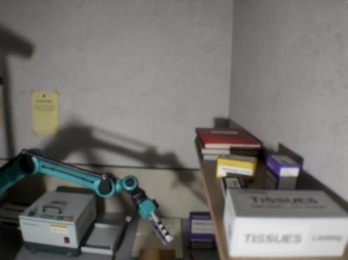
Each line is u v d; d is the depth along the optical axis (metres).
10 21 1.438
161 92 1.522
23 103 1.555
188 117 1.551
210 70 1.486
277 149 0.742
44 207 1.218
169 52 1.469
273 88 0.786
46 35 1.457
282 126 0.709
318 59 0.503
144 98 1.532
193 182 1.641
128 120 1.563
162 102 1.535
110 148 1.605
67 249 1.179
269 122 0.820
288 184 0.530
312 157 0.528
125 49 1.471
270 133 0.808
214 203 0.548
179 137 1.579
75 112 1.560
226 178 0.638
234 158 0.700
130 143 1.595
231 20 1.418
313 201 0.396
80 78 1.513
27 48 1.476
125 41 1.460
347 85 0.404
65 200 1.362
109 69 1.498
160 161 1.615
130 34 1.451
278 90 0.743
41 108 1.555
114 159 1.620
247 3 1.080
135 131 1.577
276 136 0.754
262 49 0.892
